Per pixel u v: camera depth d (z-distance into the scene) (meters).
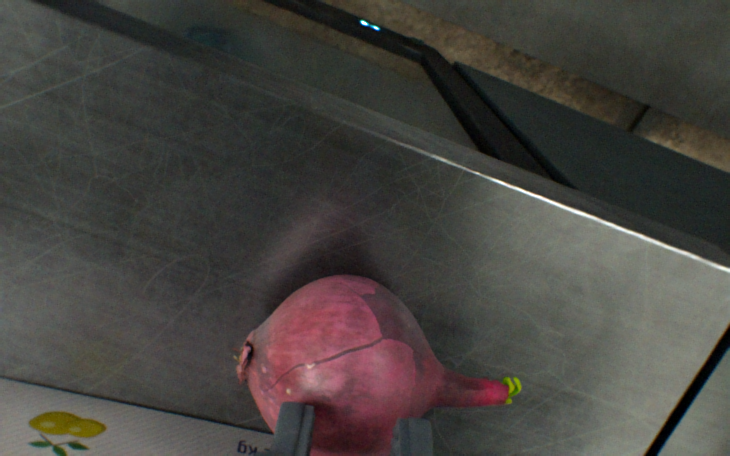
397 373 0.272
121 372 0.338
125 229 0.312
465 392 0.298
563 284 0.329
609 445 0.363
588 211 0.321
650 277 0.330
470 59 1.187
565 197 0.329
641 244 0.324
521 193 0.313
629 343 0.342
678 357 0.346
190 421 0.344
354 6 1.150
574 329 0.338
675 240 0.338
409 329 0.283
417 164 0.306
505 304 0.332
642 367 0.347
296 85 0.321
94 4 0.309
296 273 0.323
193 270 0.320
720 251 0.356
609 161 0.756
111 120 0.295
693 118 1.233
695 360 0.347
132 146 0.299
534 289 0.330
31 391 0.333
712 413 0.358
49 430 0.314
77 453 0.307
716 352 0.352
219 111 0.295
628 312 0.336
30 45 0.283
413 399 0.279
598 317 0.336
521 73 1.198
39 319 0.327
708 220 0.664
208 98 0.293
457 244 0.320
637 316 0.337
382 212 0.314
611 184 0.635
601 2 1.159
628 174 0.726
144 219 0.311
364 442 0.271
